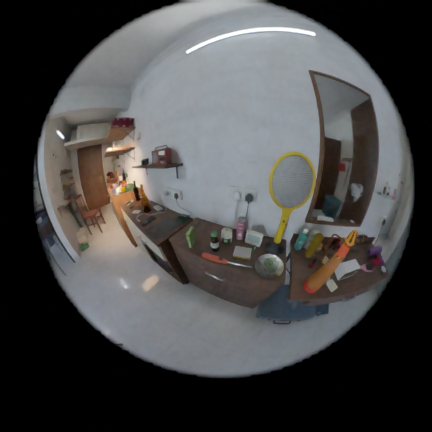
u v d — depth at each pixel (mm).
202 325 381
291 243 524
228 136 559
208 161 660
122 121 809
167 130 748
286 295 521
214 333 305
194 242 561
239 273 386
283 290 583
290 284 284
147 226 686
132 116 1022
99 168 1908
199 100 558
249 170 566
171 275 838
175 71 540
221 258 448
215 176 668
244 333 295
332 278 203
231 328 360
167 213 907
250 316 472
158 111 745
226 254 499
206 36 279
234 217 692
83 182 1365
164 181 929
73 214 627
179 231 661
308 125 359
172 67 533
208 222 783
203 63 436
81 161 1194
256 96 421
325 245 396
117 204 945
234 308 578
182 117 651
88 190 1568
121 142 1431
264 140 485
